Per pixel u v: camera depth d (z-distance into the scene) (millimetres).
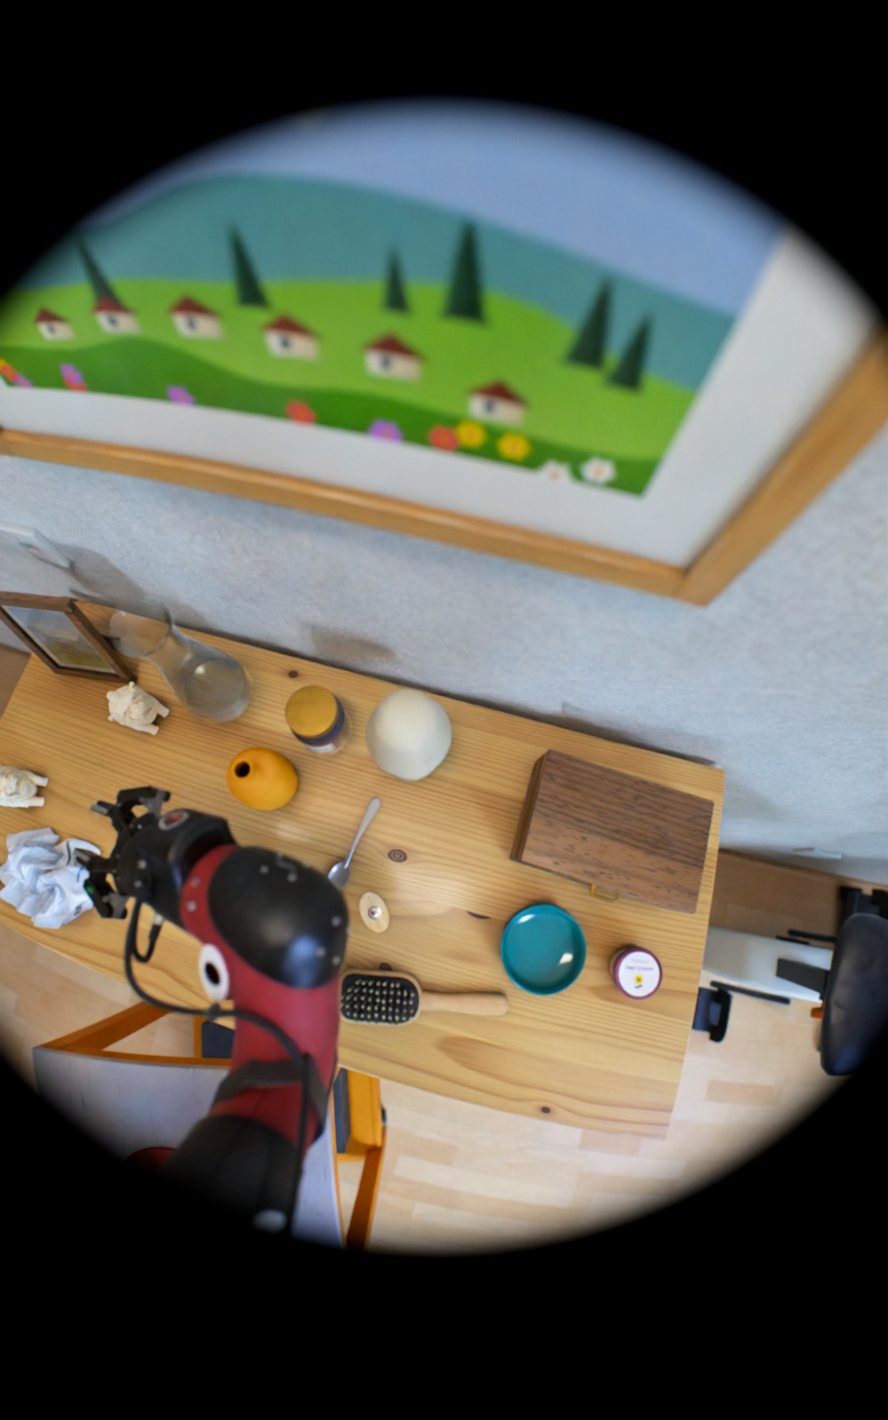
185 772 703
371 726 554
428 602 507
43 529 593
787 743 589
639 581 340
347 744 719
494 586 444
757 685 477
